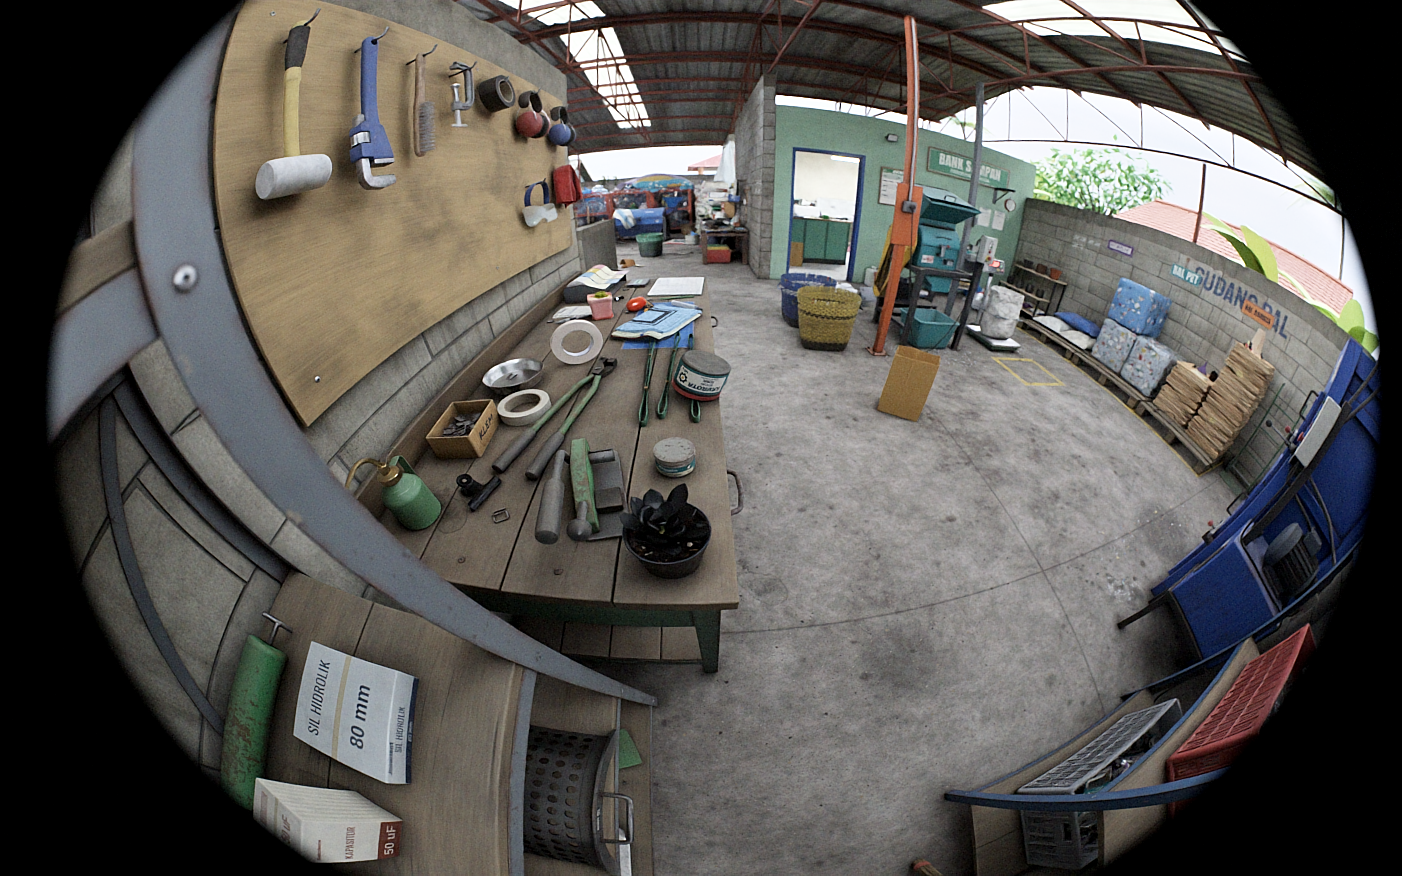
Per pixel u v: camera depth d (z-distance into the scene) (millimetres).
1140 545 1006
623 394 785
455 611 177
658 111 6432
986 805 245
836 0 1753
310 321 311
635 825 363
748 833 390
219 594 114
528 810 193
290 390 285
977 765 459
